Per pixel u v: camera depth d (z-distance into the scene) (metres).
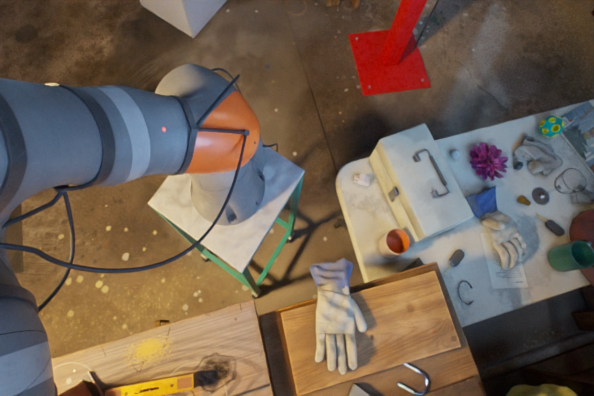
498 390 1.551
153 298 1.723
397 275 0.899
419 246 1.091
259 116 2.080
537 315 1.758
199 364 0.779
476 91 2.190
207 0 2.179
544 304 1.777
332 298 0.809
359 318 0.801
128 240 1.813
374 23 2.343
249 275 1.096
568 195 1.164
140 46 2.217
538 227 1.124
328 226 1.873
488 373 1.608
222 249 0.952
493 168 1.134
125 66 2.163
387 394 0.809
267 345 0.834
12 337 0.288
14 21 2.248
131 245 1.805
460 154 1.201
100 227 1.830
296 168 1.038
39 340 0.315
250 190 0.912
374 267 1.065
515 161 1.199
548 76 2.247
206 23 2.289
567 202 1.156
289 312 0.824
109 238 1.813
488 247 1.096
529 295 1.053
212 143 0.561
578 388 1.288
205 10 2.211
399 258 1.076
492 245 1.065
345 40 2.287
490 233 1.061
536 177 1.182
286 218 1.879
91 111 0.392
